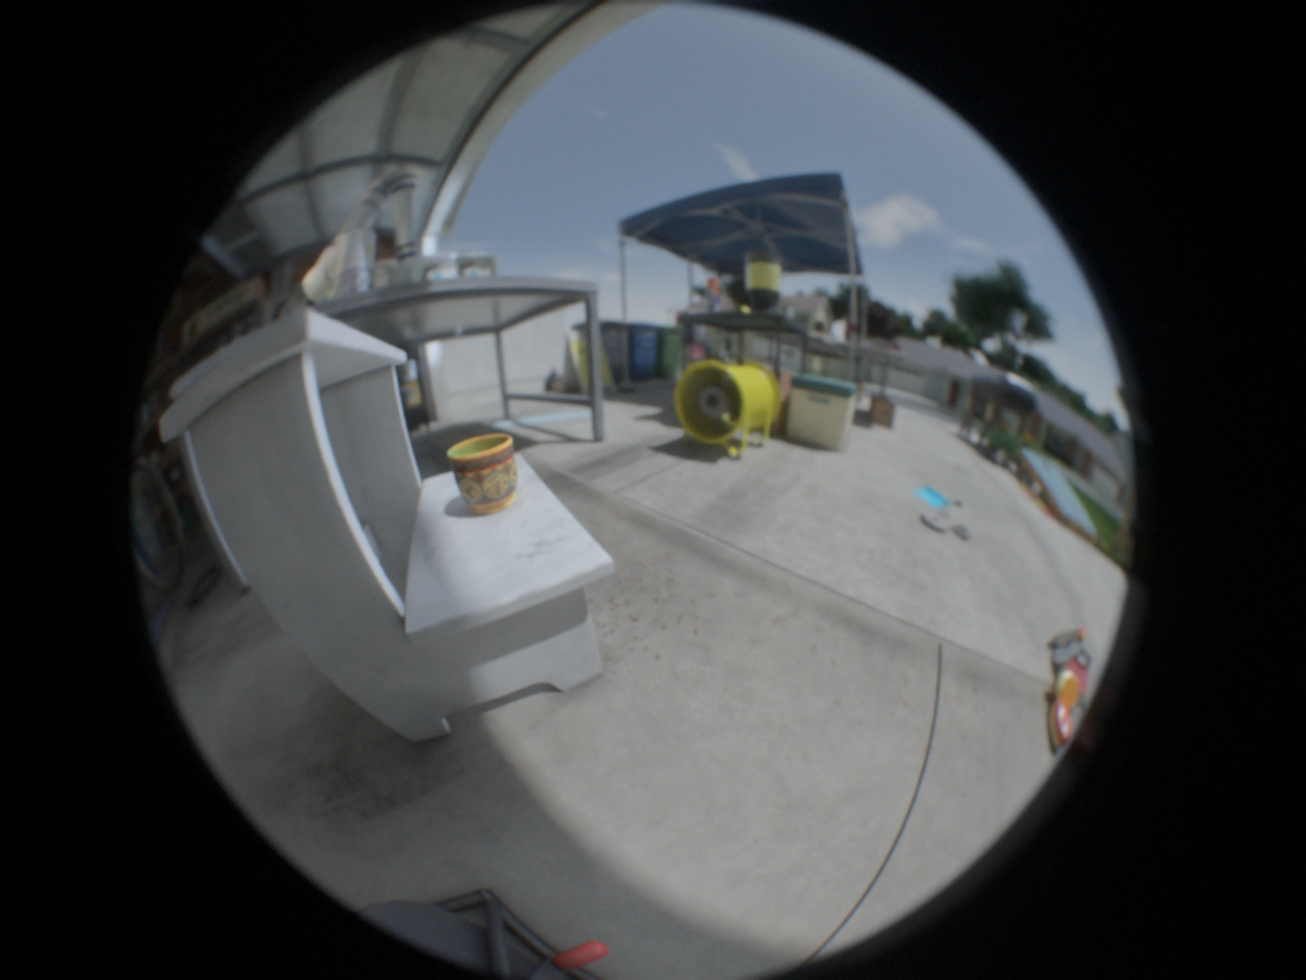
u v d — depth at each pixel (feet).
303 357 0.286
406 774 0.612
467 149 2.133
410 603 0.677
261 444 0.266
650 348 14.006
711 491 3.076
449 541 0.973
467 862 0.322
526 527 1.061
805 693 1.063
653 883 0.354
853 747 0.720
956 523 2.010
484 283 2.470
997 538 1.650
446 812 0.517
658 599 1.761
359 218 1.287
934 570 1.580
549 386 12.105
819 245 7.801
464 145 1.984
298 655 0.902
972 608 1.092
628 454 4.204
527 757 0.862
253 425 0.236
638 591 1.831
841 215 4.580
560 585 0.812
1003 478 3.353
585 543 0.968
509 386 19.124
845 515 2.504
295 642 0.396
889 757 0.584
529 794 0.702
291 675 0.738
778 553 2.086
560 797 0.709
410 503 1.427
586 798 0.715
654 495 3.031
